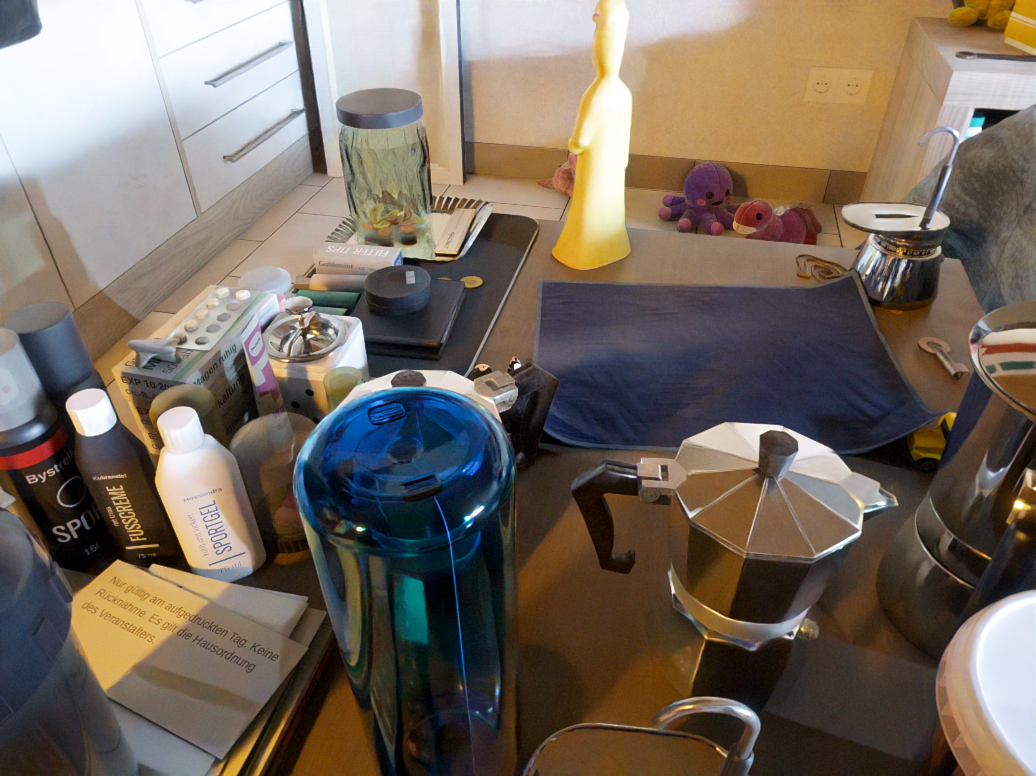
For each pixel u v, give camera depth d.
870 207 0.748
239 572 0.495
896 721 0.419
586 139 0.757
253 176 1.912
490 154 2.147
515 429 0.591
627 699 0.431
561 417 0.618
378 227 0.870
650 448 0.595
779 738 0.412
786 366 0.677
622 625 0.470
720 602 0.379
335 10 1.961
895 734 0.414
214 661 0.422
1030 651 0.294
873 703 0.428
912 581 0.442
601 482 0.382
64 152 1.330
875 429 0.604
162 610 0.449
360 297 0.735
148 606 0.452
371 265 0.793
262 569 0.506
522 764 0.403
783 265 0.827
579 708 0.427
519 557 0.512
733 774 0.274
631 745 0.326
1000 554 0.341
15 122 1.227
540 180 2.129
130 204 1.504
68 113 1.327
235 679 0.413
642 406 0.635
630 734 0.329
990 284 1.008
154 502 0.473
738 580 0.358
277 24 1.922
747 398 0.641
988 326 0.395
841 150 1.930
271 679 0.413
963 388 0.654
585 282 0.799
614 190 0.797
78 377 0.473
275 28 1.916
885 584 0.466
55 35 1.279
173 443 0.423
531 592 0.490
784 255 0.845
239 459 0.591
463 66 2.025
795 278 0.805
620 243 0.833
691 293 0.779
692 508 0.362
